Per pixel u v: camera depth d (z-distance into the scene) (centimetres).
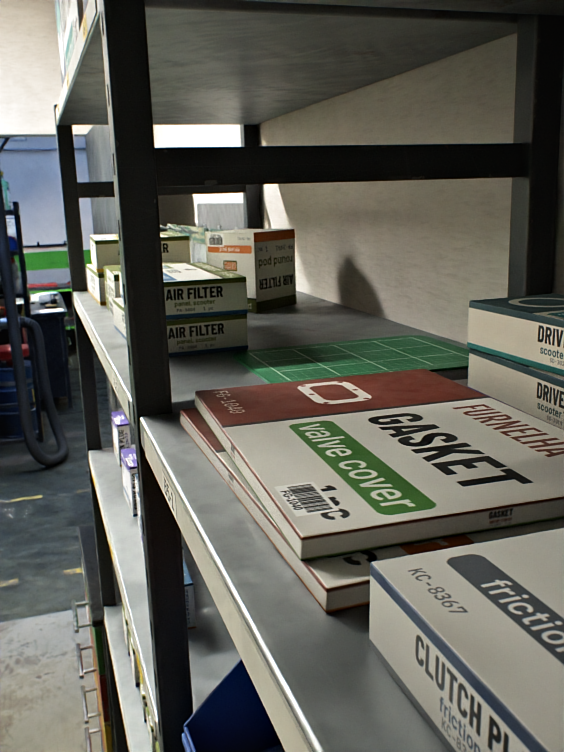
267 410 53.5
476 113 81.4
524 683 21.1
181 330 84.4
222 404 55.4
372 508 36.3
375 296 110.5
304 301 126.1
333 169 63.9
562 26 66.3
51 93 286.3
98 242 127.1
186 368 78.8
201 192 155.8
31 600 354.5
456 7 61.6
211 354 85.5
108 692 178.4
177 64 83.3
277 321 106.7
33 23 279.5
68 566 386.5
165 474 49.5
